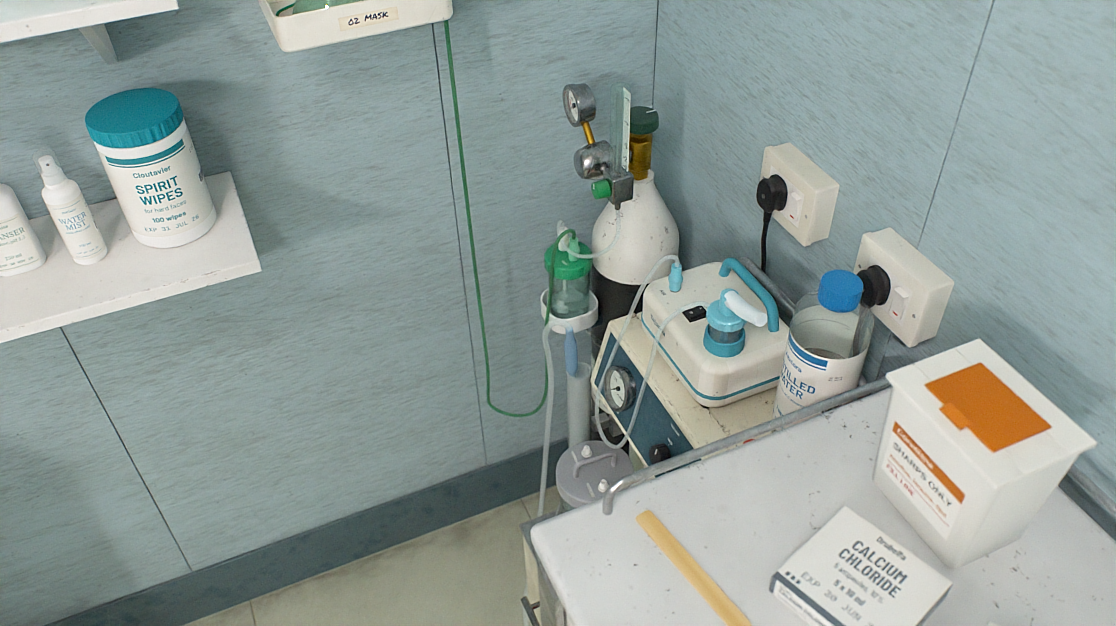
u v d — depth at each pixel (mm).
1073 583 809
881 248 1020
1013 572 818
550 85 1413
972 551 800
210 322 1428
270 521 1770
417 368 1676
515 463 1961
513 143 1452
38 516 1527
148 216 1116
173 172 1094
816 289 1229
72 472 1499
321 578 1914
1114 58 734
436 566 1929
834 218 1144
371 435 1736
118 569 1681
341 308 1517
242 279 1403
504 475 1971
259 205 1336
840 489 888
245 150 1274
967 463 741
